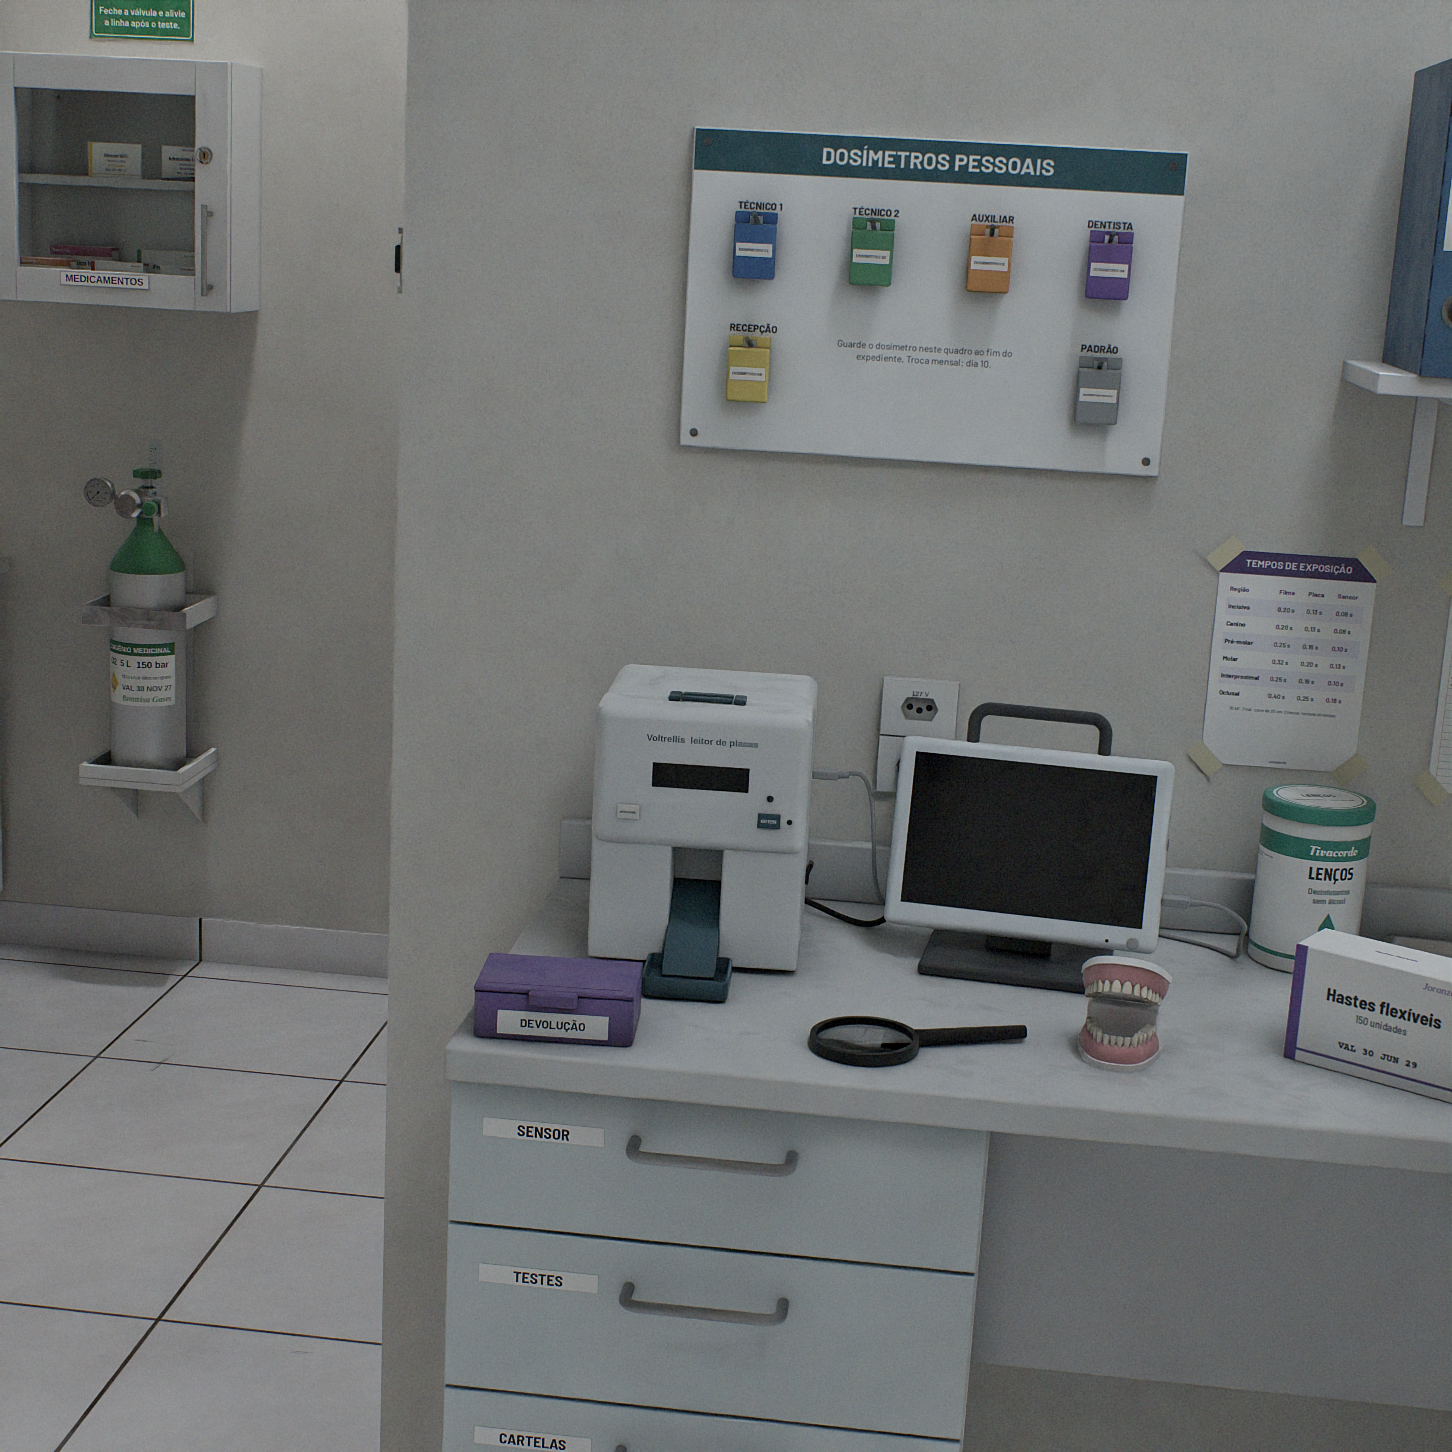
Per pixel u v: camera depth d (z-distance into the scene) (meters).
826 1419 1.859
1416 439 2.098
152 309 4.257
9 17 4.167
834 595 2.202
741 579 2.210
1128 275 2.073
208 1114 3.785
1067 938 2.040
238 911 4.507
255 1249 3.312
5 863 4.543
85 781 4.253
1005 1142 2.264
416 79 2.140
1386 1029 1.819
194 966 4.500
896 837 2.074
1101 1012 1.885
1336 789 2.134
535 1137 1.833
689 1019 1.893
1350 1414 2.329
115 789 4.353
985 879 2.055
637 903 2.003
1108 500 2.151
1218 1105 1.766
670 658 2.235
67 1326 3.057
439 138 2.149
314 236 4.191
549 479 2.210
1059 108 2.078
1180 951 2.143
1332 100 2.048
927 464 2.164
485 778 2.285
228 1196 3.481
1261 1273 2.263
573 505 2.213
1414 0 2.021
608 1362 1.871
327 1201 3.483
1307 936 2.081
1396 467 2.114
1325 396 2.107
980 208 2.094
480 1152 1.842
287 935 4.497
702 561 2.210
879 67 2.088
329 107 4.135
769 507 2.191
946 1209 1.806
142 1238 3.326
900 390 2.139
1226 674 2.173
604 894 2.003
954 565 2.182
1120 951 2.134
